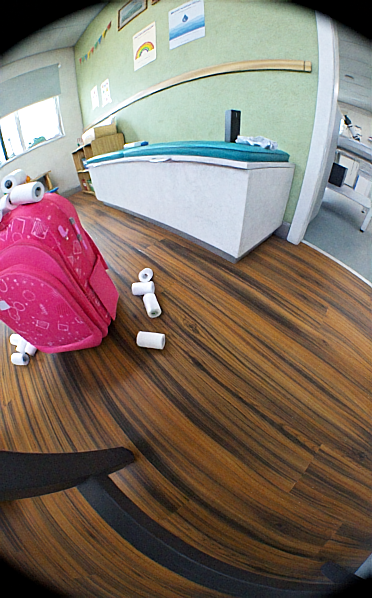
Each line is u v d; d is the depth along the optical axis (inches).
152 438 14.38
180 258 30.42
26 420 13.39
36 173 52.11
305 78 8.27
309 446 12.67
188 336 21.36
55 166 58.02
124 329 22.07
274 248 32.28
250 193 18.34
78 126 50.30
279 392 16.77
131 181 31.33
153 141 39.04
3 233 8.36
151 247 32.94
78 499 8.85
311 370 17.87
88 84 27.10
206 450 13.67
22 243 8.99
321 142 16.12
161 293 25.61
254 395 16.83
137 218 42.01
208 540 7.17
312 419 14.43
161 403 16.63
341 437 12.39
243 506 9.65
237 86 15.96
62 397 16.17
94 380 17.85
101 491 5.50
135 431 14.72
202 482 11.62
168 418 15.69
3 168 34.72
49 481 3.36
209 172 19.00
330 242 35.33
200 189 21.94
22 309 11.51
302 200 26.21
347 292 25.21
